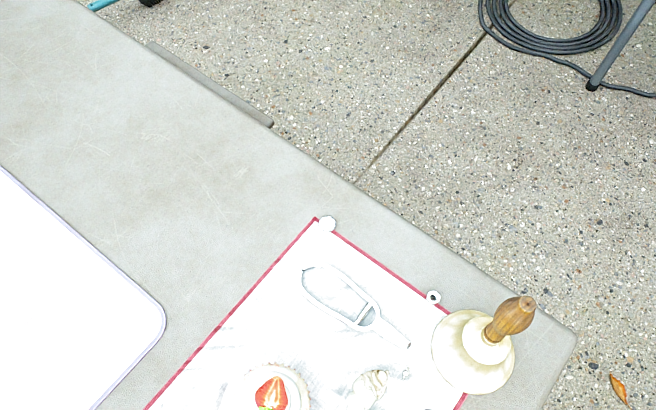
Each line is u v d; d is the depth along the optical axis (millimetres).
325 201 593
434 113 1326
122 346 515
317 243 567
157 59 698
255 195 597
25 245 567
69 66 693
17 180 609
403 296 538
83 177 611
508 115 1322
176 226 579
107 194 599
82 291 542
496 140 1285
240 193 599
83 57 700
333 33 1462
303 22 1483
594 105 1335
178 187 603
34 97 668
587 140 1283
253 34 1463
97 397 492
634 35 1450
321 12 1502
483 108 1333
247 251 564
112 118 651
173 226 579
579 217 1183
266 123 681
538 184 1225
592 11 1496
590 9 1500
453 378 490
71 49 707
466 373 481
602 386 1009
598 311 1079
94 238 573
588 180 1229
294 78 1385
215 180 607
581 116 1318
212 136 637
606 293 1098
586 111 1326
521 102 1341
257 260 559
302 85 1373
